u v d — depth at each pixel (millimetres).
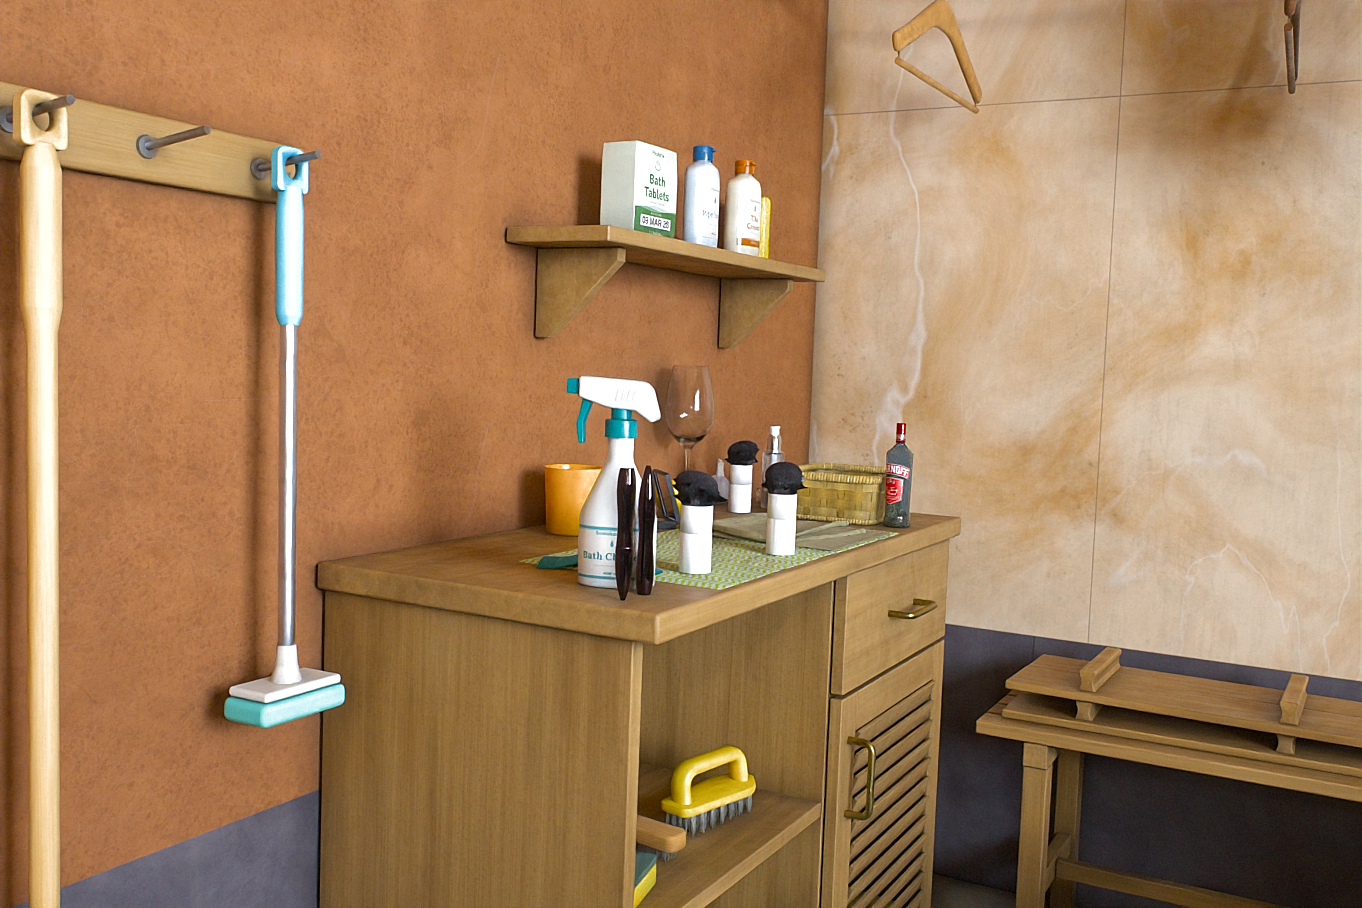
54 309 990
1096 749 1953
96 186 1099
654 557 1277
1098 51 2243
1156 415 2219
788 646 1648
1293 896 2141
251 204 1251
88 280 1098
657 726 1751
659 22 1921
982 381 2368
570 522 1616
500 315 1619
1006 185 2332
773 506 1510
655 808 1588
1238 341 2149
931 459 2422
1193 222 2177
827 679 1623
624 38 1837
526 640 1235
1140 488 2237
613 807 1192
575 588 1259
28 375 989
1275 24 2103
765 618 1663
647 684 1757
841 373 2506
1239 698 2014
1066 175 2278
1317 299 2088
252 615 1286
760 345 2313
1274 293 2119
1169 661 2224
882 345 2462
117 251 1121
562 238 1569
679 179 2007
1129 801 2267
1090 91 2252
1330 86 2067
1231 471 2163
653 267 1953
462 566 1362
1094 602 2283
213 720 1250
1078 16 2257
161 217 1159
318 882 1394
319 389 1348
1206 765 1876
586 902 1212
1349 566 2080
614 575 1262
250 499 1274
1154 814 2247
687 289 2054
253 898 1311
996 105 2335
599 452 1849
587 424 1816
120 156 1099
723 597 1262
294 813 1355
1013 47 2316
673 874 1387
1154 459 2223
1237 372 2152
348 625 1350
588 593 1235
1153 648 2236
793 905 1659
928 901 2021
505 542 1546
